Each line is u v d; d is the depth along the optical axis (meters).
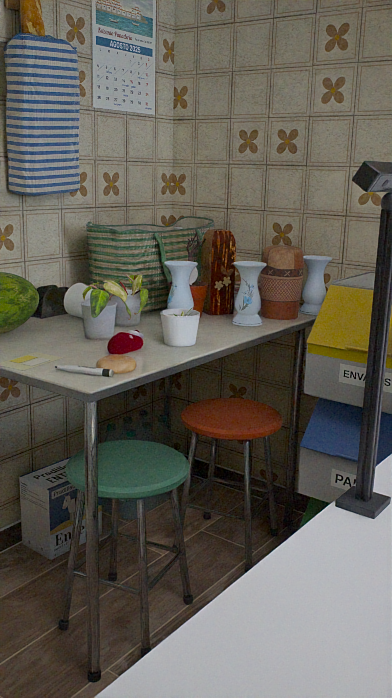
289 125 2.220
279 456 2.490
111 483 1.642
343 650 0.690
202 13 2.332
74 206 2.176
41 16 1.820
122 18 2.196
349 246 2.176
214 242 2.047
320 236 2.229
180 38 2.403
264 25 2.206
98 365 1.486
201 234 2.242
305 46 2.137
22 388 2.132
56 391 1.416
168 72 2.423
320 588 0.792
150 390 2.652
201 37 2.352
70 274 2.212
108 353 1.642
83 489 1.646
